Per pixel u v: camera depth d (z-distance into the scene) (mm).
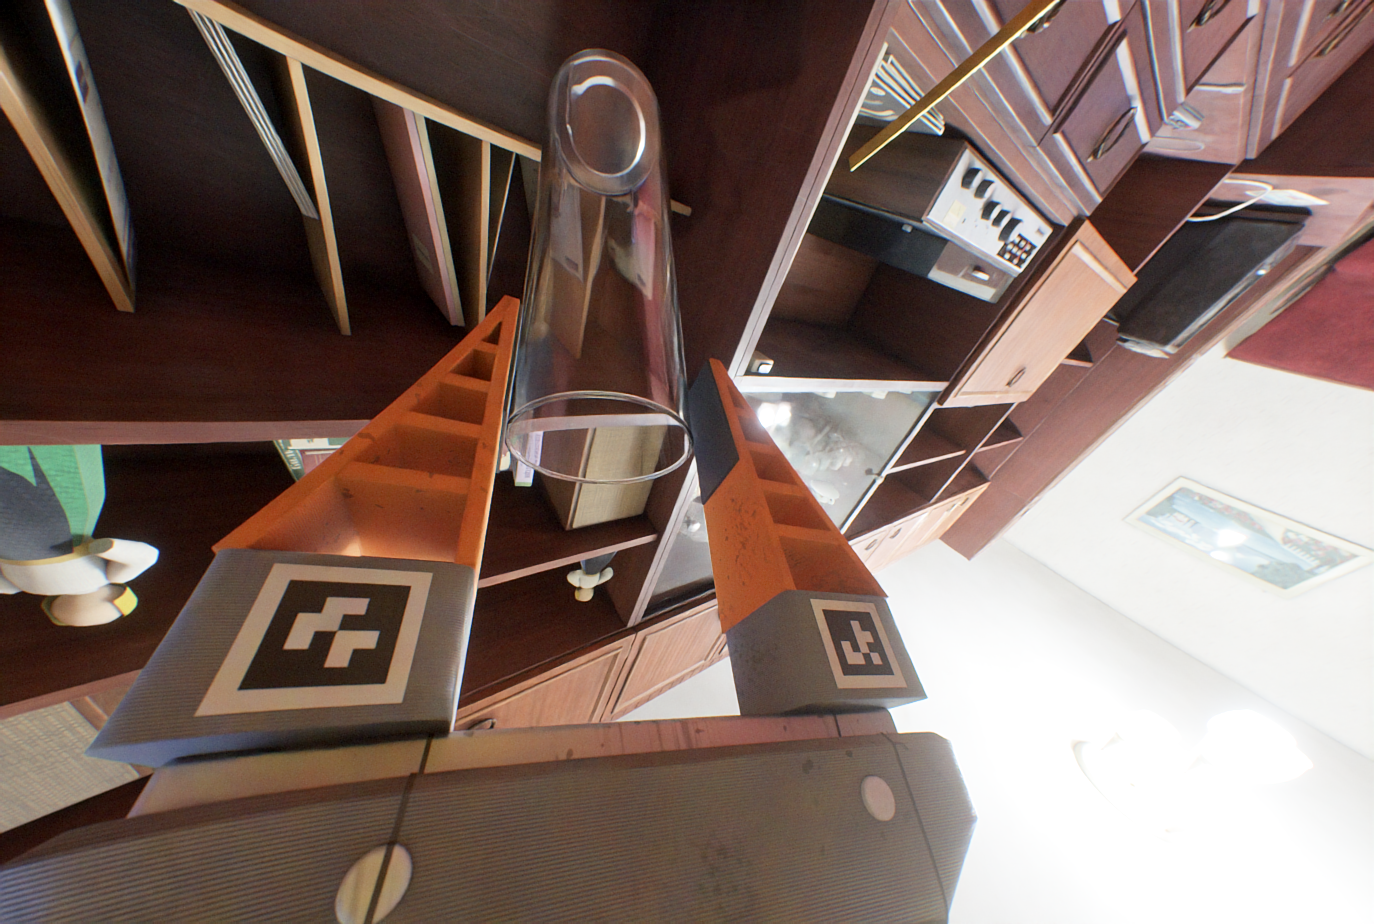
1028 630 3075
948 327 1181
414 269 646
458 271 589
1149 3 645
